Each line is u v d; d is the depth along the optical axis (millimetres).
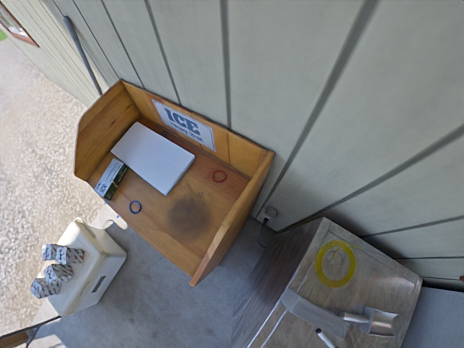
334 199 523
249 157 599
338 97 259
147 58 446
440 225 299
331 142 351
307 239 563
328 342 389
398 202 348
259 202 1005
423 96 166
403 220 381
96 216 1428
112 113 700
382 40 152
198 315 1168
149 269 1285
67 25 438
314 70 245
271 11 199
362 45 172
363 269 477
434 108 166
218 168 755
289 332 421
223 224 440
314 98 290
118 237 1368
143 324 1122
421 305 499
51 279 751
